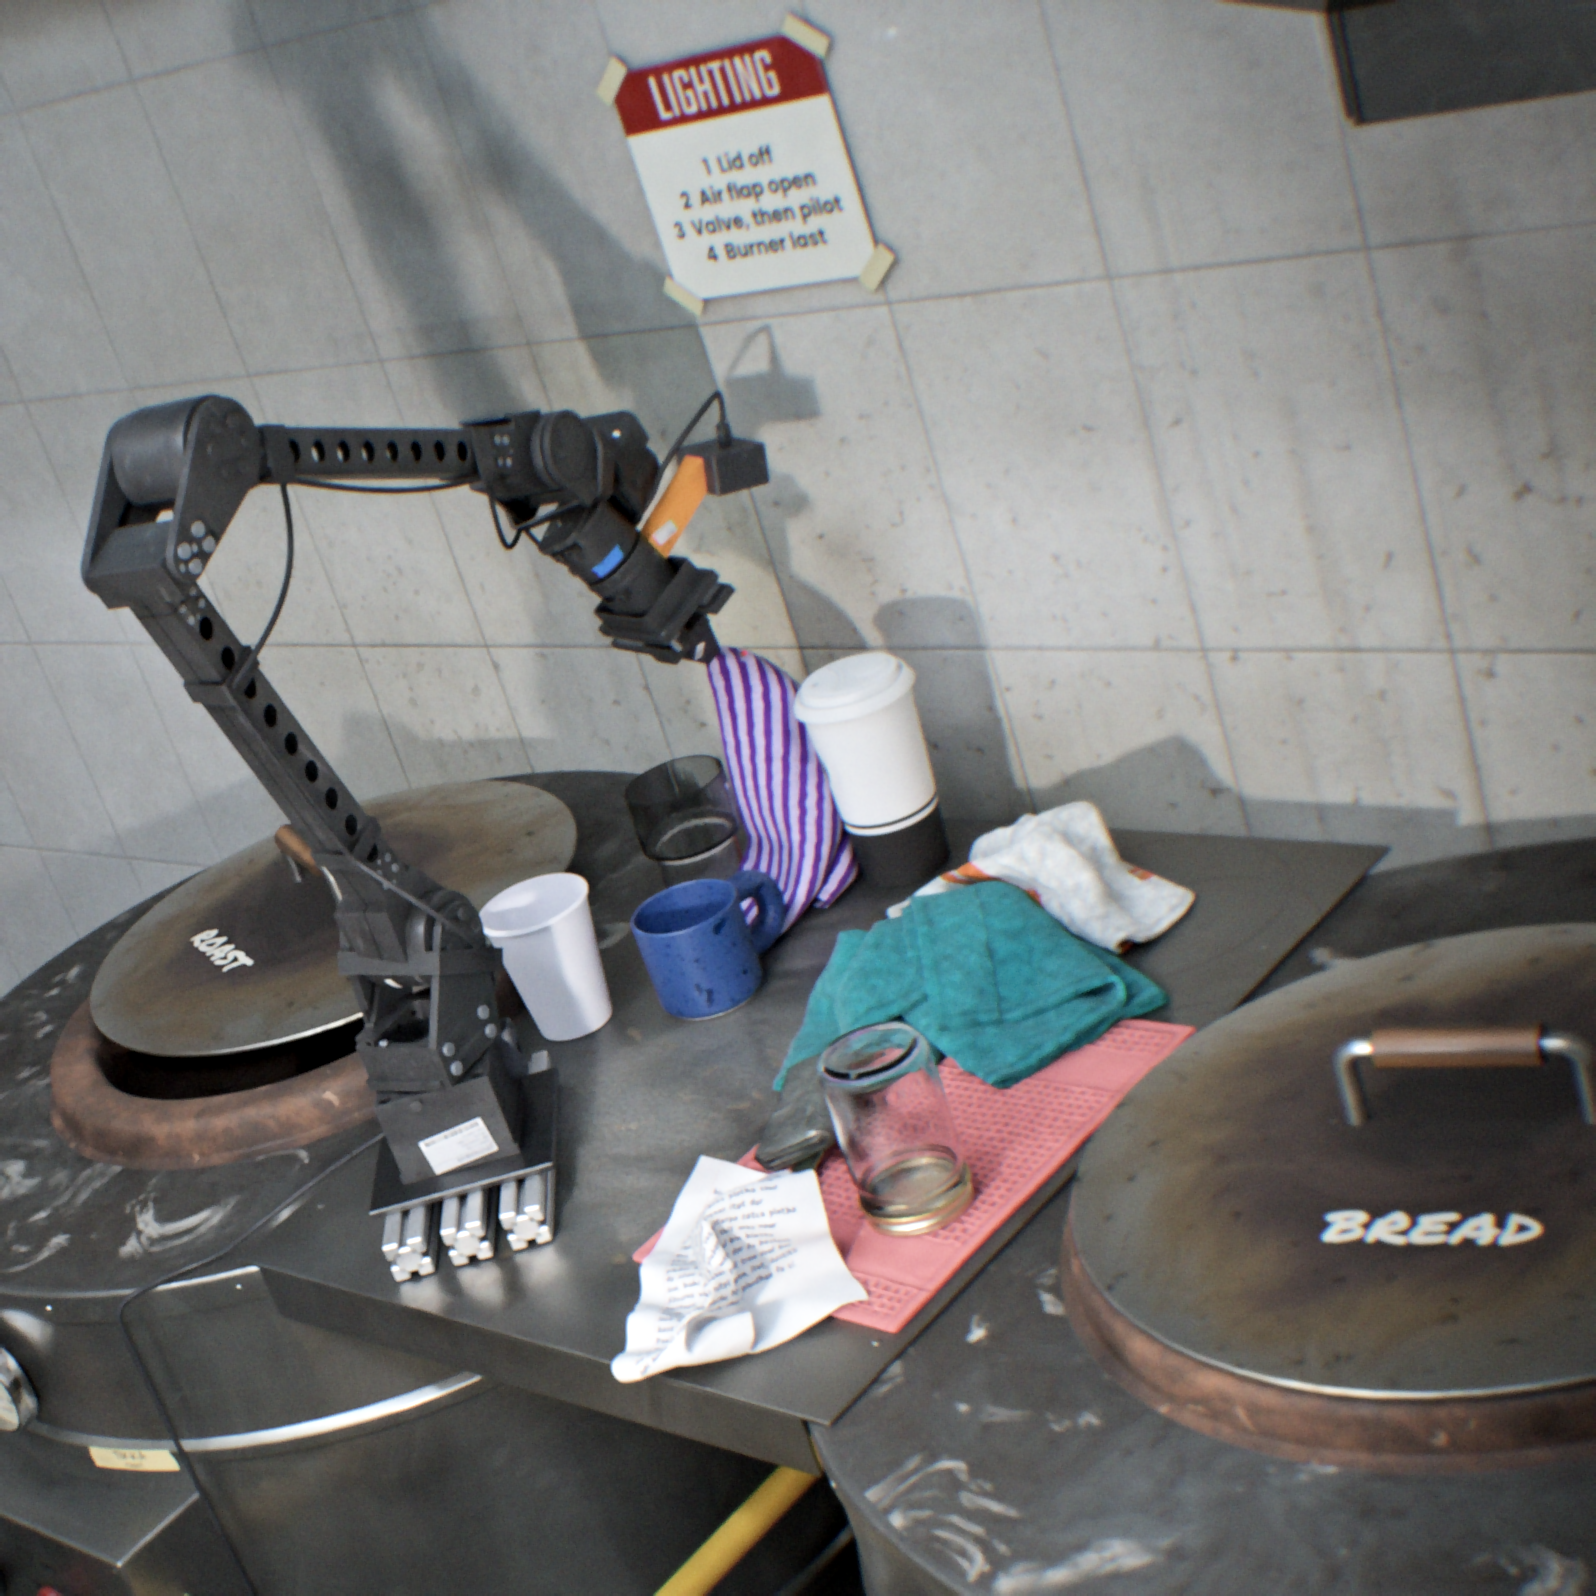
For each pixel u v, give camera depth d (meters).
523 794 2.555
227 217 2.663
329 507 2.801
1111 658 2.203
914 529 2.272
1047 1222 1.754
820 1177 1.881
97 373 2.954
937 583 2.287
